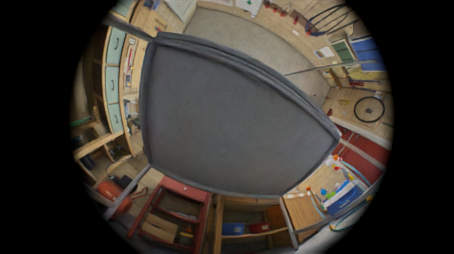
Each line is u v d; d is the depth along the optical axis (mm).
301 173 674
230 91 394
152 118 452
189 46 287
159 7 508
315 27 652
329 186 960
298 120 443
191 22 1265
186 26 1289
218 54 306
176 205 714
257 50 1563
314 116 392
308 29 709
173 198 778
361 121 739
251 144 506
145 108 420
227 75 366
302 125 456
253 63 322
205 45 299
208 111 431
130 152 812
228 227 507
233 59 308
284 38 1350
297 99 361
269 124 454
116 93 453
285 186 767
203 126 464
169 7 635
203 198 762
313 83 1747
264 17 1034
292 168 621
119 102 516
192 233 477
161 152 567
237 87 386
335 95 1529
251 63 328
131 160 821
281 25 1044
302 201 863
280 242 420
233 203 741
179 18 902
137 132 1317
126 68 478
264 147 515
